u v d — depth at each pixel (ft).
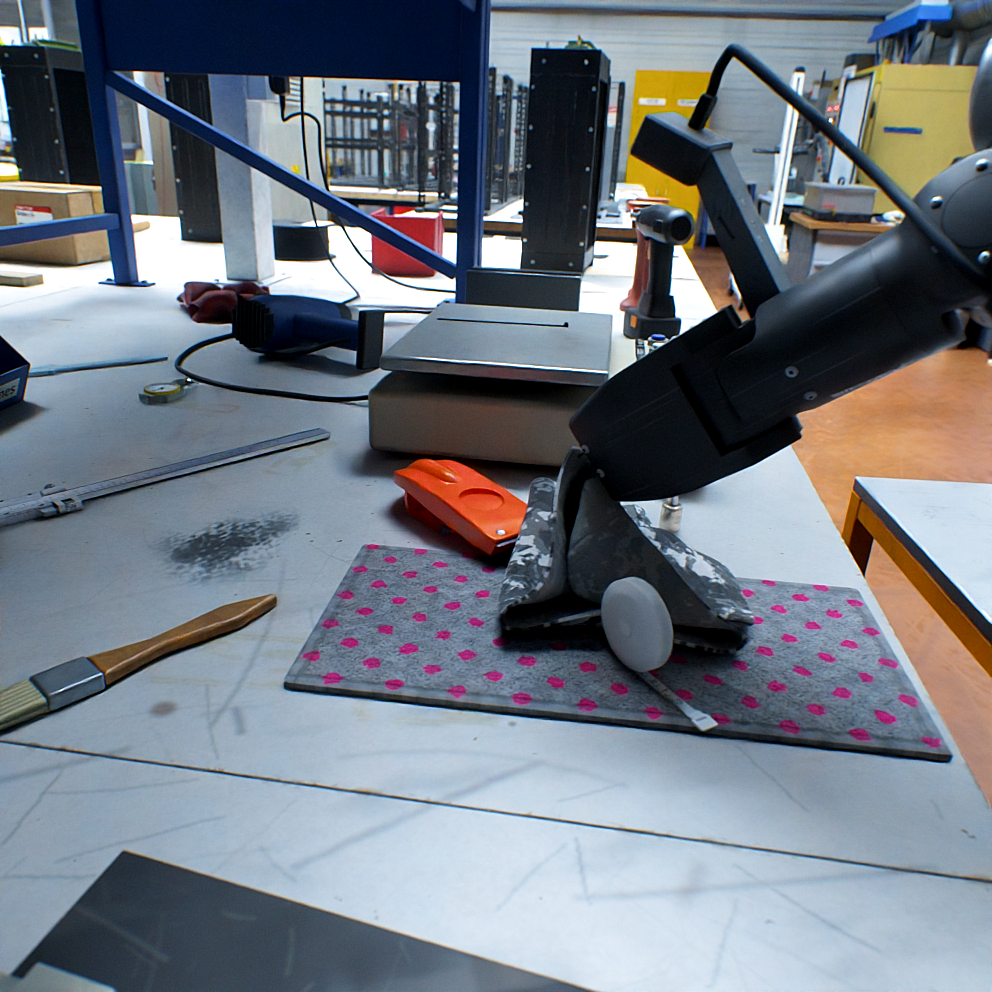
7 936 1.026
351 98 34.428
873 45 30.995
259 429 2.798
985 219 1.157
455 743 1.385
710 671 1.581
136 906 1.061
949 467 10.830
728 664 1.605
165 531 2.067
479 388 2.537
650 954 1.038
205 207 7.182
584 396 2.502
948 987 1.012
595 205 6.743
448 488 2.100
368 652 1.595
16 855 1.139
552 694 1.496
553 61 5.734
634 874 1.151
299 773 1.306
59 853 1.145
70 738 1.359
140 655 1.529
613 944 1.048
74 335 3.927
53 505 2.141
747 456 1.479
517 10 32.284
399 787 1.286
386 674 1.532
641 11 31.680
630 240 10.500
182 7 4.544
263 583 1.849
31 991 0.912
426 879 1.129
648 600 1.489
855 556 3.063
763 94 32.151
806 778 1.341
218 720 1.415
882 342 1.303
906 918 1.101
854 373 1.360
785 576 1.976
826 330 1.337
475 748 1.376
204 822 1.206
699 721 1.432
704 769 1.351
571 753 1.374
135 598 1.769
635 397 1.557
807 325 1.356
